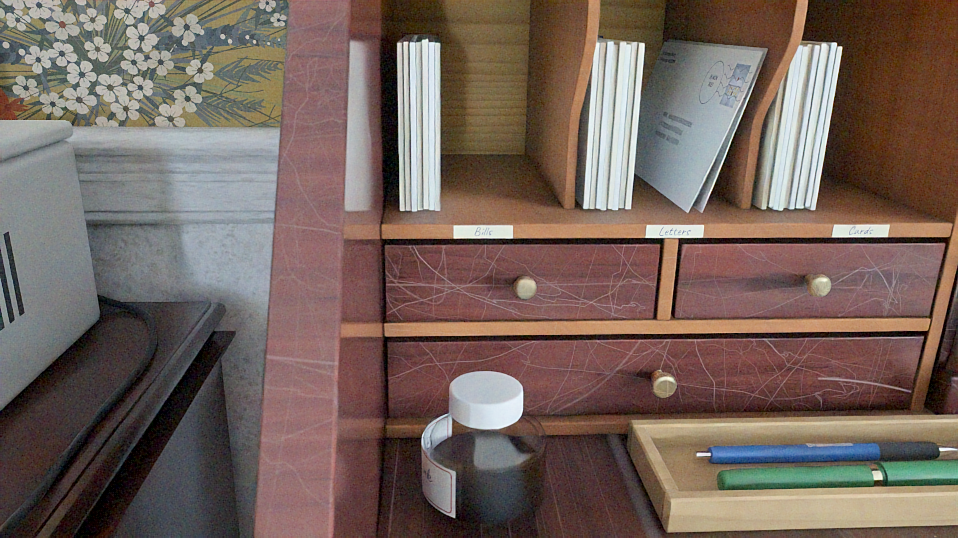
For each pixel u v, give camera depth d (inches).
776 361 16.18
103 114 23.05
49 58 22.43
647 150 19.48
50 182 18.55
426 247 14.90
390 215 15.34
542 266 15.17
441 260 15.00
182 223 24.03
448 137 22.16
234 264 24.85
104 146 22.31
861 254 15.47
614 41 15.19
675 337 15.97
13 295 16.86
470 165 20.63
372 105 12.77
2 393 16.41
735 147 16.50
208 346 23.11
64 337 19.22
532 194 17.34
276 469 7.39
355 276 9.60
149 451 17.54
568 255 15.12
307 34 9.07
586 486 14.47
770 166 15.77
